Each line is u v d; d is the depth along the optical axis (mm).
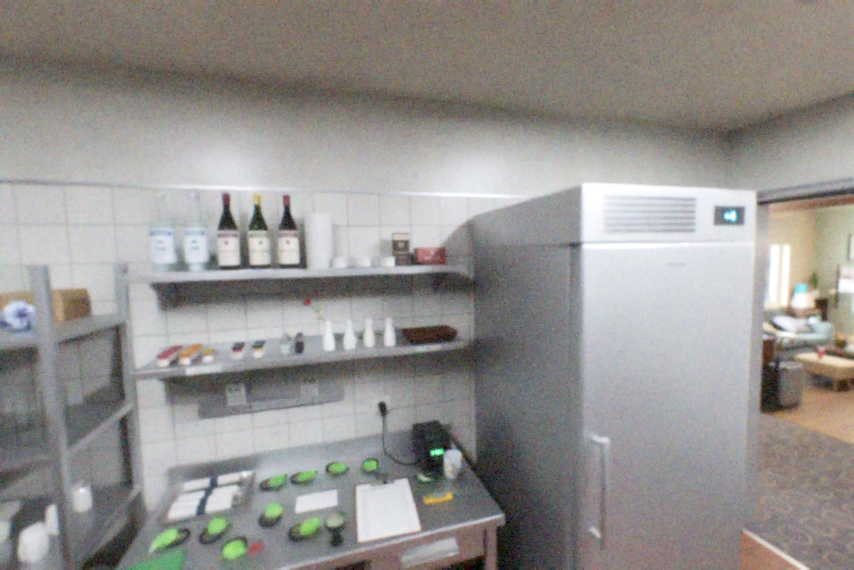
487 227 1655
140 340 1474
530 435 1376
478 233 1752
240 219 1550
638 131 2112
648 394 1169
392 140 1711
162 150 1454
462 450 1922
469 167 1830
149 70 1419
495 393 1647
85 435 1162
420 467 1617
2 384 1358
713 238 1210
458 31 1214
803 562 2080
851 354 4681
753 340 2286
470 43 1284
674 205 1149
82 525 1248
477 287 1789
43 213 1359
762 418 3861
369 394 1759
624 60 1420
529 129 1911
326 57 1354
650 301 1146
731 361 1267
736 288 1250
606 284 1093
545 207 1225
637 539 1196
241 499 1419
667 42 1303
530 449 1381
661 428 1194
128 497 1392
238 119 1523
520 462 1457
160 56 1324
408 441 1809
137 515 1480
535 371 1325
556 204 1168
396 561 1232
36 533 1101
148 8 1072
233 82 1509
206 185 1506
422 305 1806
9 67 1305
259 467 1617
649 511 1203
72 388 1420
